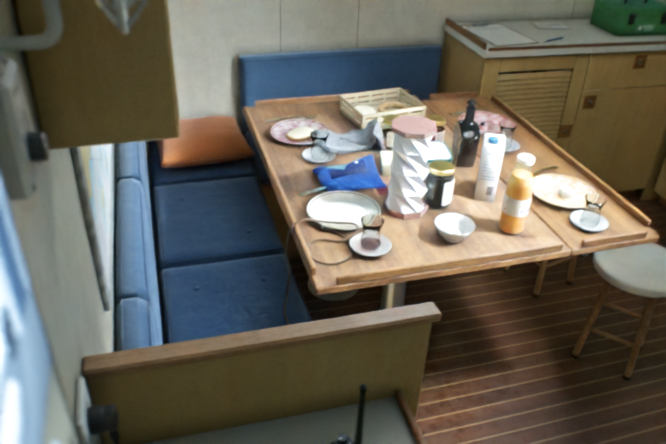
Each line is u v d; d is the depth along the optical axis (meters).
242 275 2.035
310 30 2.880
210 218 2.305
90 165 1.187
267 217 2.330
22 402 0.247
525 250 1.695
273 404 1.005
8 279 0.252
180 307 1.893
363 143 2.198
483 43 2.694
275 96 2.914
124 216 1.693
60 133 0.786
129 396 0.913
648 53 2.945
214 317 1.858
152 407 0.938
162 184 2.531
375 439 0.998
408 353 1.028
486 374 2.342
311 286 2.725
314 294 2.690
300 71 2.884
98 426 0.796
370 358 1.009
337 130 2.338
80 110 0.778
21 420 0.242
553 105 2.956
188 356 0.895
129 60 0.762
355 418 1.032
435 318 0.989
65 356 0.767
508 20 3.124
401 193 1.813
